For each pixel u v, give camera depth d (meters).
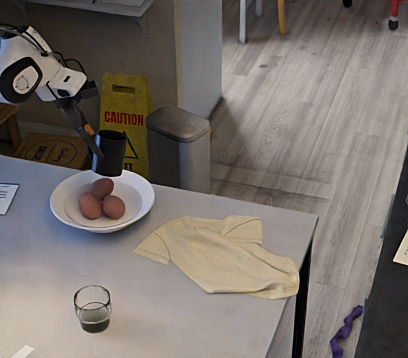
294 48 5.142
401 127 4.471
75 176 2.359
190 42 3.965
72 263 2.200
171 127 3.338
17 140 4.162
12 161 2.552
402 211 2.387
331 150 4.289
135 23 3.687
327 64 4.993
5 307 2.070
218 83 4.576
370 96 4.715
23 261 2.203
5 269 2.177
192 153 3.347
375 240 3.742
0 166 2.531
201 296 2.114
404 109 4.614
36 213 2.359
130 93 3.703
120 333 2.011
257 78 4.846
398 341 1.998
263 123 4.474
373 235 3.769
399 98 4.704
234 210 2.388
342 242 3.727
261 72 4.902
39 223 2.325
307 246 2.277
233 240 2.274
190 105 4.157
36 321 2.036
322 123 4.486
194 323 2.041
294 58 5.043
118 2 3.386
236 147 4.292
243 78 4.843
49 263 2.199
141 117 3.683
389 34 5.314
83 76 2.010
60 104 2.057
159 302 2.095
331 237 3.752
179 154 3.347
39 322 2.033
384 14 5.538
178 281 2.155
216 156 4.226
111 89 3.646
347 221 3.843
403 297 2.115
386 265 2.207
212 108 4.555
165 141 3.357
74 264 2.198
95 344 1.982
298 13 5.524
